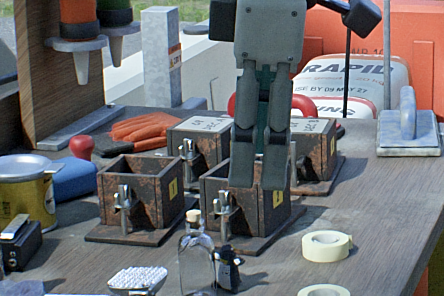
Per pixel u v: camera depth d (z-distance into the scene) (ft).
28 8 5.522
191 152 5.004
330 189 5.004
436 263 6.019
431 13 11.671
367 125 6.106
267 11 2.649
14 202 4.369
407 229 4.523
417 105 11.821
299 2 2.659
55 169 4.440
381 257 4.228
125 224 4.380
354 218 4.659
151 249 4.310
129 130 5.671
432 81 11.753
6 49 10.950
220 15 2.739
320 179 5.064
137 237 4.367
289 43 2.687
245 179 2.858
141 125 5.718
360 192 4.992
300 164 4.934
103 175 4.448
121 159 4.664
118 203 4.310
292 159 4.963
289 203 4.599
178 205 4.637
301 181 5.071
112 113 6.267
